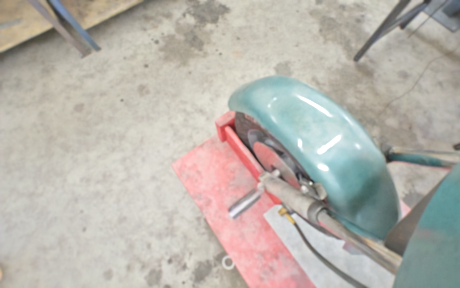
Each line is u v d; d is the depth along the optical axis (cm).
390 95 140.8
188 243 111.3
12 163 126.5
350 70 147.8
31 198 119.5
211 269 107.1
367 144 30.0
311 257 64.8
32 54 154.2
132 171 124.4
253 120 42.0
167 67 149.6
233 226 67.9
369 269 63.6
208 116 136.3
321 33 159.4
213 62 150.8
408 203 117.4
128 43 157.1
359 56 144.8
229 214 69.2
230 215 69.1
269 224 68.1
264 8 168.5
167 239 112.0
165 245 111.0
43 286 105.1
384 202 30.3
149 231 113.3
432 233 12.9
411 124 133.6
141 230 113.5
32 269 107.6
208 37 158.7
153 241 111.7
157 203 118.2
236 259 64.7
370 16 164.9
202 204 70.3
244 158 65.9
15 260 109.0
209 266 107.6
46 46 156.6
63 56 153.4
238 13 166.8
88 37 143.2
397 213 32.6
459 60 150.2
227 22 163.6
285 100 33.7
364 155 29.4
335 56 152.0
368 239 22.6
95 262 108.5
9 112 138.1
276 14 166.2
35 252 110.2
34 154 128.3
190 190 71.8
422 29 160.1
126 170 124.7
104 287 104.8
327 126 30.0
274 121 33.6
